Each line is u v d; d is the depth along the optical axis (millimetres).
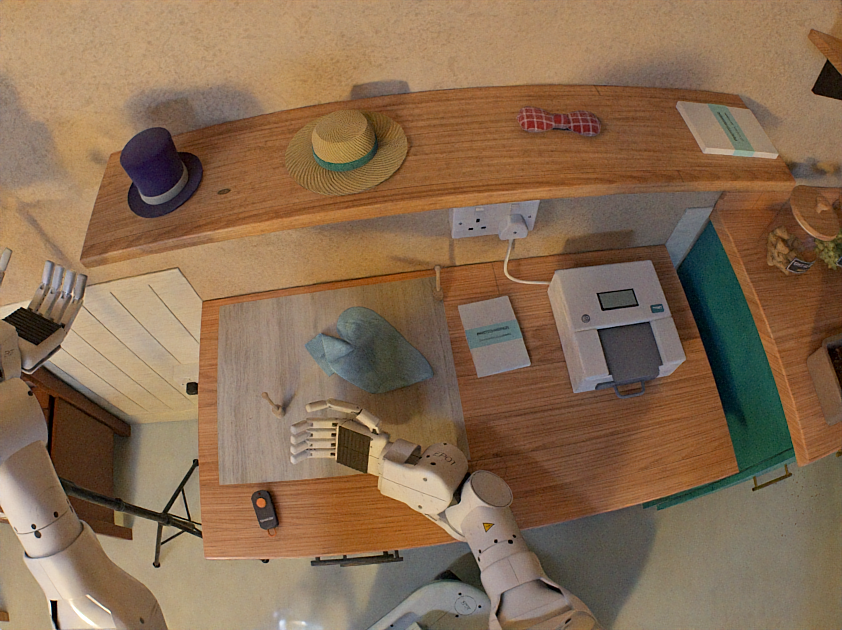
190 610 1404
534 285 1057
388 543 836
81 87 528
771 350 843
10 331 403
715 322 1067
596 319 921
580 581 1452
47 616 1321
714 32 580
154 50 518
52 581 338
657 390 948
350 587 1464
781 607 1315
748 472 952
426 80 653
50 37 438
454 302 1043
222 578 1464
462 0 540
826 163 859
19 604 1323
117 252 562
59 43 452
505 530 704
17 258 794
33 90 497
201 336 1018
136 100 580
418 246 1006
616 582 1441
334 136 569
